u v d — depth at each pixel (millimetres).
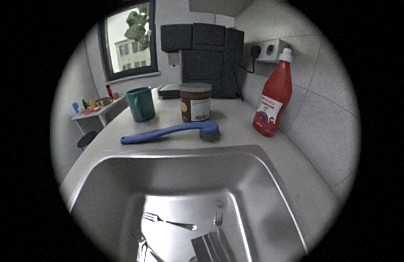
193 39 296
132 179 212
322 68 109
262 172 175
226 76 409
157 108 358
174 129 195
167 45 295
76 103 672
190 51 325
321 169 137
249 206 201
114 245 101
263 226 139
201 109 241
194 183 244
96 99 1100
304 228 70
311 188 118
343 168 85
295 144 221
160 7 605
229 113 344
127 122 271
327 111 123
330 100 111
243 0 222
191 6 312
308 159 176
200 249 144
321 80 121
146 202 233
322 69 110
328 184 112
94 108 733
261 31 256
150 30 805
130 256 106
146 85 1258
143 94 231
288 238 79
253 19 267
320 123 143
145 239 150
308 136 178
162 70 1170
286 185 132
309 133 175
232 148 204
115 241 110
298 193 117
